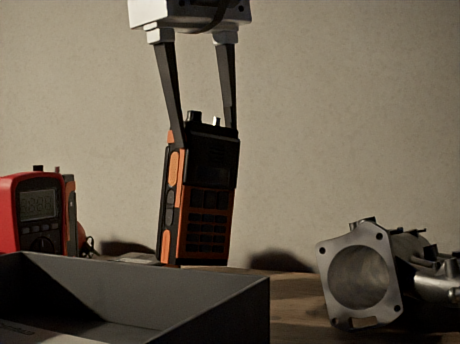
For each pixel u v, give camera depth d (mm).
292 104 773
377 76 724
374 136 730
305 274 749
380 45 719
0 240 609
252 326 448
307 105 765
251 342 447
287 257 787
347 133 744
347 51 738
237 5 569
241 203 811
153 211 871
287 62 773
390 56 715
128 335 506
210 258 561
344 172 749
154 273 519
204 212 556
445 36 684
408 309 575
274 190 790
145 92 866
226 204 568
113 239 905
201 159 549
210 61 820
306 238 775
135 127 877
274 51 779
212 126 563
